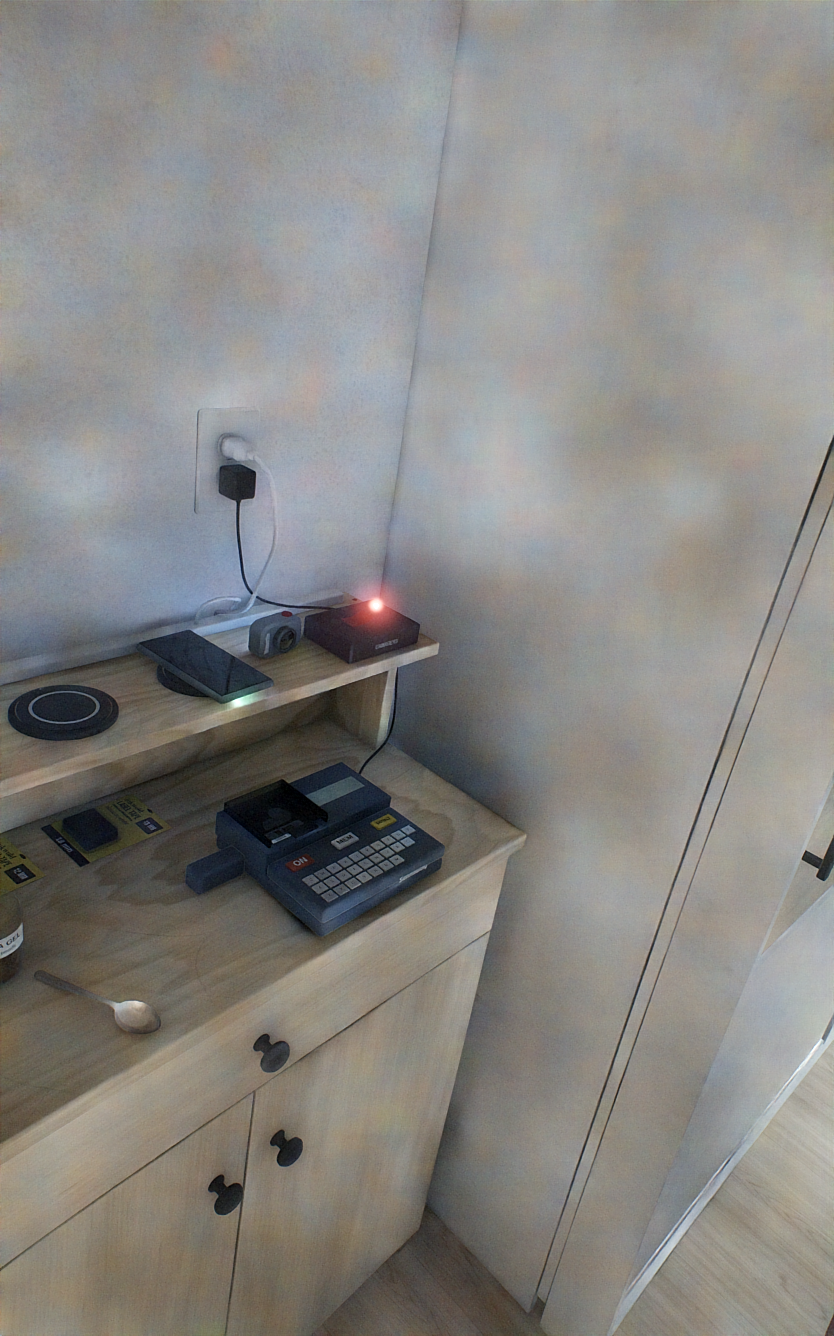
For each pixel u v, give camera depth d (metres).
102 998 0.876
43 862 1.042
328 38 0.988
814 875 1.307
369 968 1.099
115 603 1.086
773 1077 1.865
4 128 0.814
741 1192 1.837
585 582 1.153
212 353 1.040
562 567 1.171
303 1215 1.250
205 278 0.998
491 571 1.252
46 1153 0.824
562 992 1.352
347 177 1.071
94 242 0.902
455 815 1.231
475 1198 1.609
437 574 1.321
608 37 0.980
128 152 0.891
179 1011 0.892
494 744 1.325
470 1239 1.646
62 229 0.877
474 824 1.220
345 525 1.301
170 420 1.037
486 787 1.357
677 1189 1.580
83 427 0.970
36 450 0.945
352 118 1.045
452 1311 1.568
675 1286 1.663
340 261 1.112
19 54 0.803
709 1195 1.816
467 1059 1.536
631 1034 1.283
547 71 1.033
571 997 1.342
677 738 1.118
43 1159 0.824
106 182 0.888
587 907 1.280
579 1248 1.458
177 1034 0.869
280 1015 1.001
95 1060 0.834
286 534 1.229
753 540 0.997
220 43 0.912
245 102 0.952
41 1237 0.869
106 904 1.000
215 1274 1.141
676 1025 1.225
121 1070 0.829
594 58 0.995
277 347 1.098
